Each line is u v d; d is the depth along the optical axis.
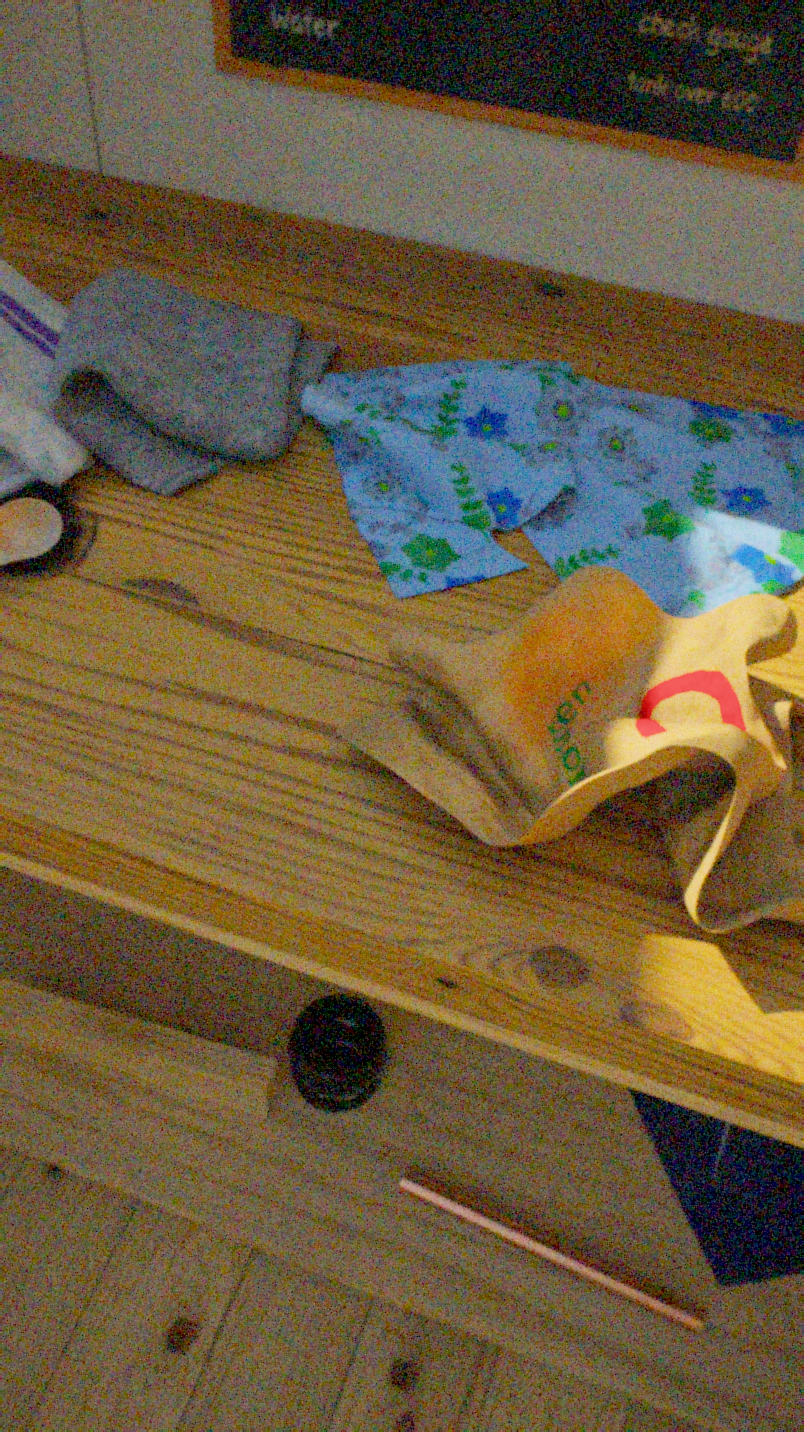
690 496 0.683
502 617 0.608
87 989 1.217
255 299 0.821
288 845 0.502
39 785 0.516
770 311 0.845
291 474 0.683
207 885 0.492
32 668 0.565
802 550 0.656
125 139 0.925
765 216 0.798
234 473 0.681
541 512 0.662
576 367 0.782
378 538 0.643
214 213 0.911
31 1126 1.115
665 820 0.510
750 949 0.478
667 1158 1.123
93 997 1.211
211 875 0.489
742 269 0.830
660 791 0.528
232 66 0.844
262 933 0.506
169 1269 1.206
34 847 0.523
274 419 0.675
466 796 0.492
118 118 0.914
